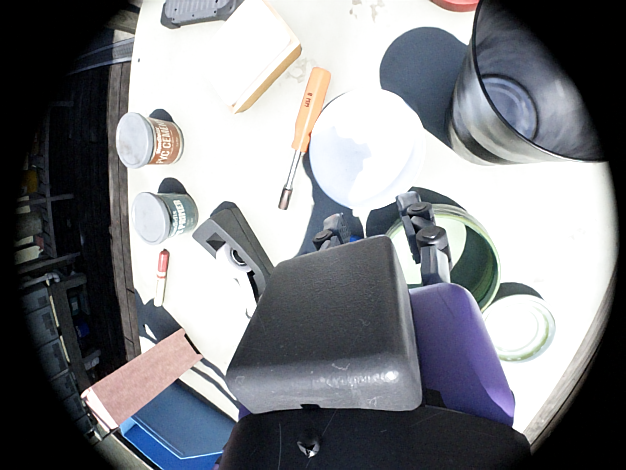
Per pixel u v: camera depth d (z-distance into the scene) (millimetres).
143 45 414
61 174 2170
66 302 2205
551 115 211
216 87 323
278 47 283
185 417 538
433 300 65
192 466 549
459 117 181
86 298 2437
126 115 362
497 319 301
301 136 324
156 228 391
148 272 543
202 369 553
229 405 550
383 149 304
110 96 1672
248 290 376
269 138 366
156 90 424
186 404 567
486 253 280
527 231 276
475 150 201
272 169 376
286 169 368
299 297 53
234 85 338
